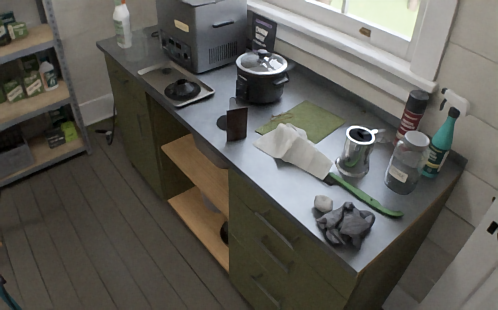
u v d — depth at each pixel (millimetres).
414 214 950
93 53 2568
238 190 1232
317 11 1397
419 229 1100
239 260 1489
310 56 1471
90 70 2626
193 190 2131
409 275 1483
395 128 1253
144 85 1480
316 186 1035
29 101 2191
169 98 1391
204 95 1375
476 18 873
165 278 1818
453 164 1106
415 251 1350
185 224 2088
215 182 1627
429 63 1037
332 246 877
